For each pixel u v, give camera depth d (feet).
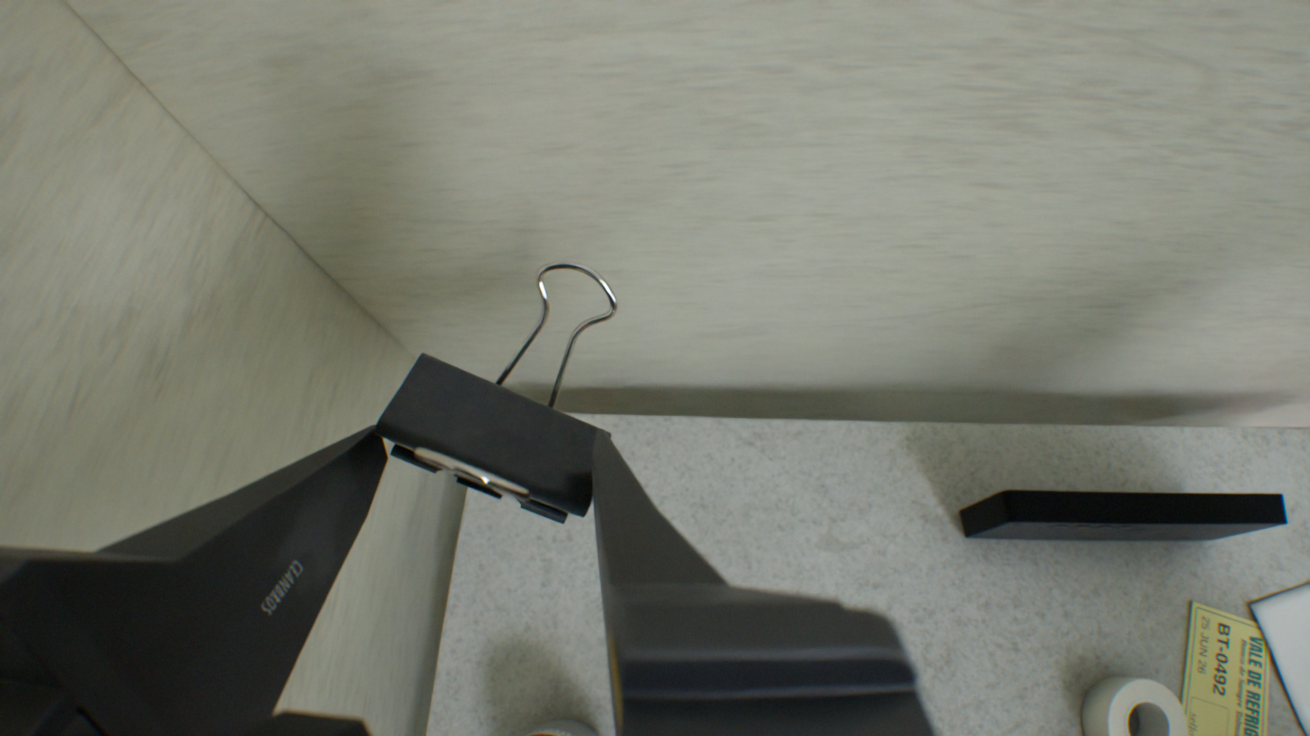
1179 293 0.920
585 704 1.032
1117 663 0.948
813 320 1.110
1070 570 1.034
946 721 0.950
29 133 0.488
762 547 1.127
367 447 0.388
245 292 0.832
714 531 1.151
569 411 1.683
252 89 0.633
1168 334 1.058
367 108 0.667
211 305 0.765
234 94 0.639
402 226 0.891
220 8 0.529
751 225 0.853
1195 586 0.983
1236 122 0.573
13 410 0.488
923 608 1.041
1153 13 0.475
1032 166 0.691
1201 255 0.814
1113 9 0.481
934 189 0.751
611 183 0.784
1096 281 0.914
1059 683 0.950
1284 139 0.582
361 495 0.378
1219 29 0.475
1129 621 0.976
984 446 1.164
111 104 0.581
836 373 1.336
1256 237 0.755
